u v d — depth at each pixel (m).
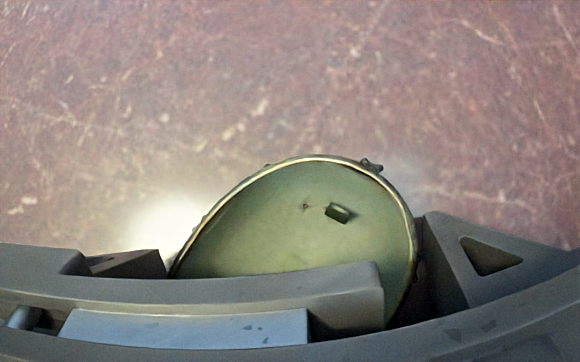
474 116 0.129
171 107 0.154
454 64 0.140
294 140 0.140
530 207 0.108
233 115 0.148
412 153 0.129
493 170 0.118
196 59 0.162
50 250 0.077
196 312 0.059
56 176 0.148
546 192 0.109
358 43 0.152
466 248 0.090
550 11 0.140
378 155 0.131
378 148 0.132
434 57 0.143
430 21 0.150
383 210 0.107
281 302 0.057
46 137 0.157
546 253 0.071
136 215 0.136
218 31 0.166
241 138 0.144
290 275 0.063
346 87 0.145
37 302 0.063
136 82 0.162
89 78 0.167
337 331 0.057
